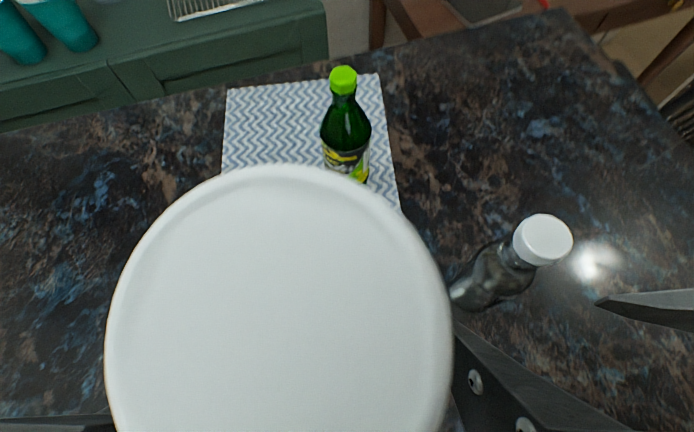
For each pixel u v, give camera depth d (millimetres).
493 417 81
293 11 775
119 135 603
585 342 430
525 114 592
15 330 461
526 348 430
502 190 529
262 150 573
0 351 450
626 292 455
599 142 561
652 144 556
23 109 749
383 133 579
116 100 800
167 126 608
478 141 570
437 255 487
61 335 456
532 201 519
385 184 536
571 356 424
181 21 773
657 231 491
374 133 580
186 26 765
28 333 459
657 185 523
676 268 467
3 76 715
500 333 438
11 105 733
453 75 638
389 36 1430
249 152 572
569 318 443
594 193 521
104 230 522
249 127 595
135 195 548
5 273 498
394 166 555
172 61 761
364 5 1273
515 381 78
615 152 552
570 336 434
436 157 559
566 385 410
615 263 473
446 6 919
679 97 705
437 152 564
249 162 563
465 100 610
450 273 475
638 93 603
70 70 718
